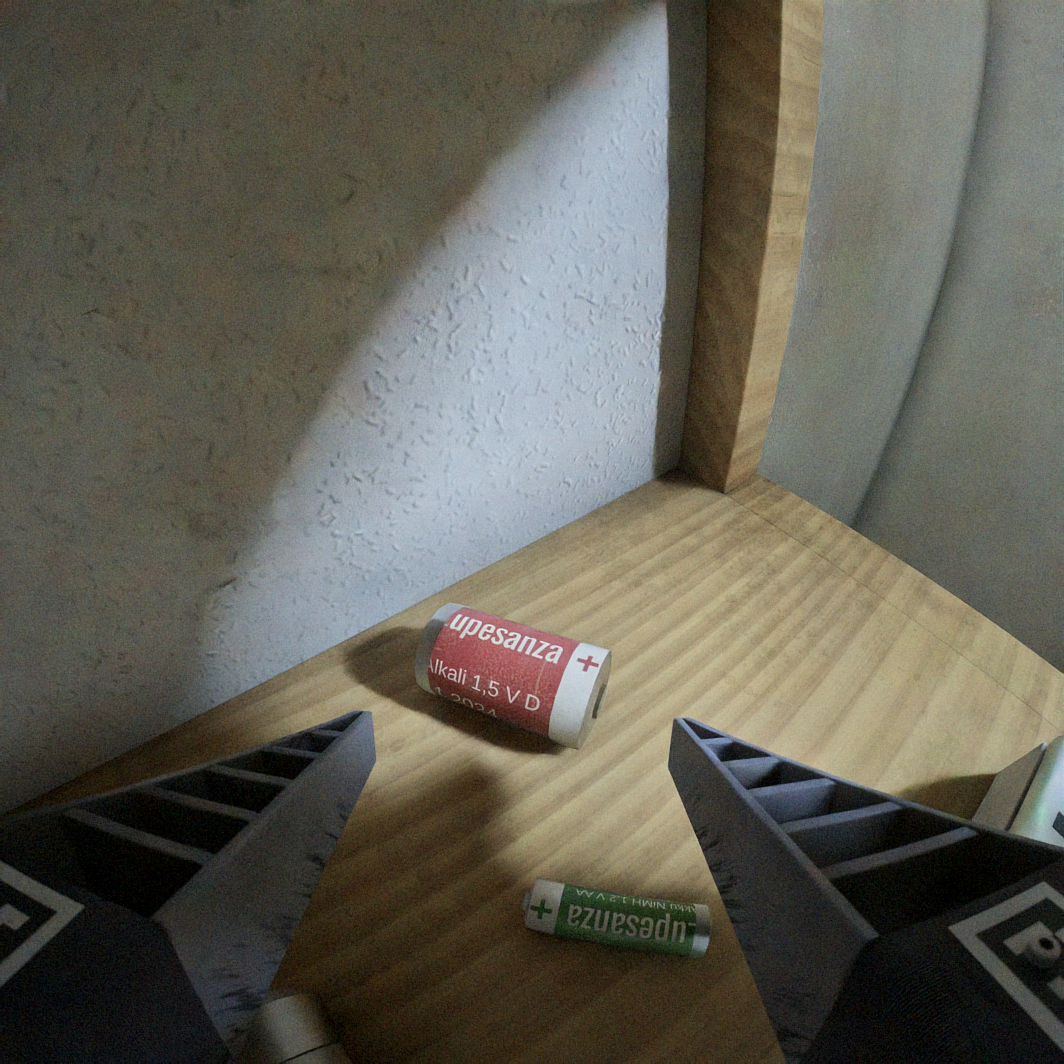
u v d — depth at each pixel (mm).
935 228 339
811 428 366
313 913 107
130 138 65
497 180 122
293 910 56
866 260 280
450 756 147
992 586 516
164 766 141
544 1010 87
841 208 228
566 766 142
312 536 154
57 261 69
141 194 74
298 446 135
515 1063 76
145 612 127
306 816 65
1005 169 296
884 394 466
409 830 128
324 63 79
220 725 156
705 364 214
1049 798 73
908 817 52
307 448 137
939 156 274
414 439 158
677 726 99
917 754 124
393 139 100
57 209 63
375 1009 87
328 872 117
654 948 90
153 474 110
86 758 134
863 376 389
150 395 100
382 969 95
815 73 118
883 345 387
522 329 159
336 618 179
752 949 51
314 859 66
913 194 277
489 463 184
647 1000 86
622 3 102
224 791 64
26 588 97
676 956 94
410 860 120
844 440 444
